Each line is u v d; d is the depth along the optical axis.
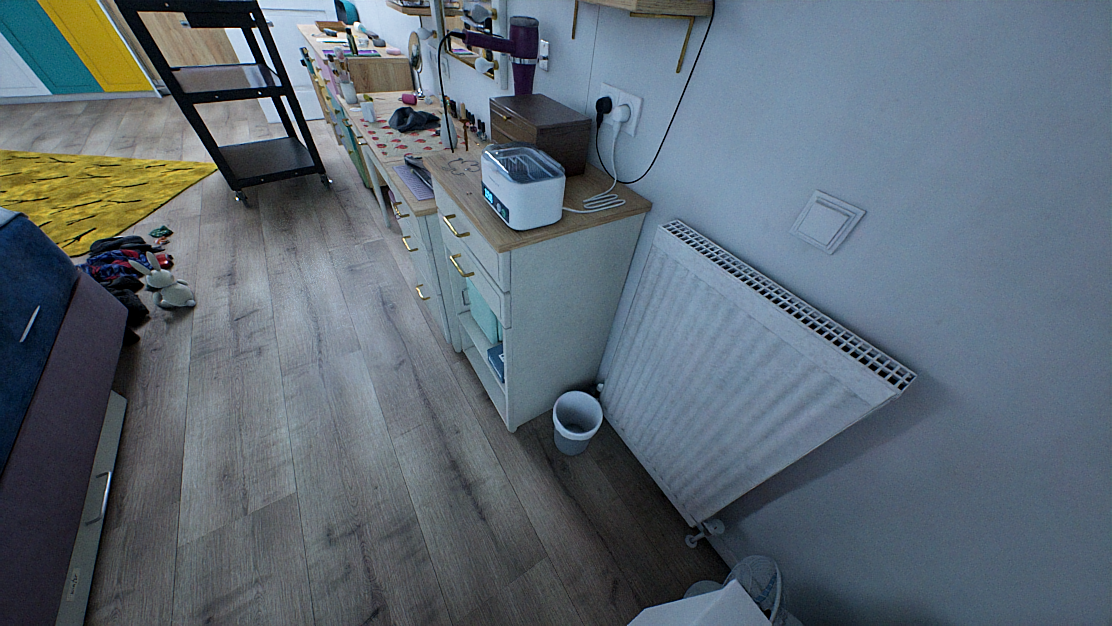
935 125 0.438
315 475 1.211
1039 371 0.435
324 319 1.708
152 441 1.245
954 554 0.583
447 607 0.995
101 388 1.201
